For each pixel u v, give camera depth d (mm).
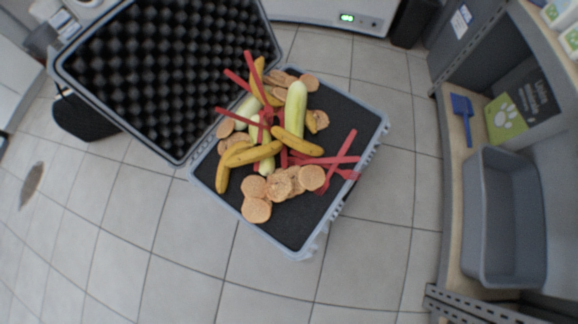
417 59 872
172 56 395
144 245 624
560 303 294
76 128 617
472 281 465
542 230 401
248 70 588
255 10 476
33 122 851
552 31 251
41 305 518
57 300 533
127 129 374
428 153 709
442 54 711
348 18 816
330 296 569
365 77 825
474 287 459
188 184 692
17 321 478
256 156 454
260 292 579
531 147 517
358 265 597
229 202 516
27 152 777
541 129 401
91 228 640
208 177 538
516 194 528
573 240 316
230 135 576
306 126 578
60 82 232
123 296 561
